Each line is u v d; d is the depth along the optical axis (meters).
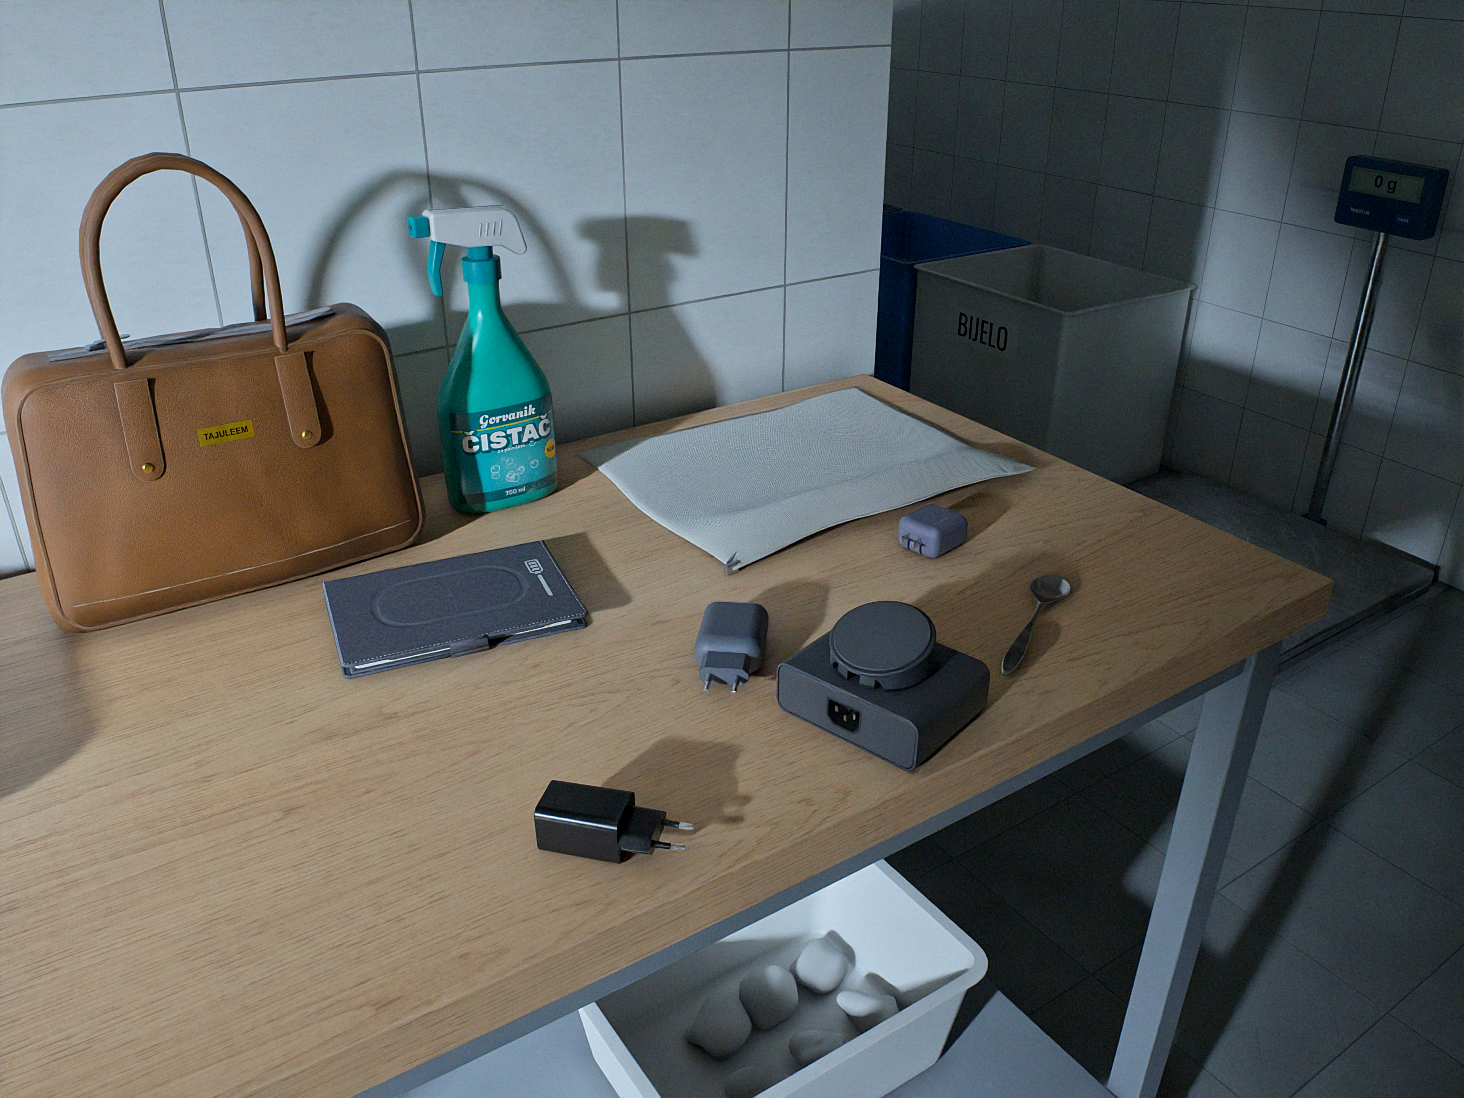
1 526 0.935
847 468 1.126
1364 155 2.546
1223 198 2.942
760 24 1.145
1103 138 3.207
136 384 0.795
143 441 0.806
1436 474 2.656
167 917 0.604
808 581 0.931
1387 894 1.799
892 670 0.717
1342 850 1.892
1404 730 2.187
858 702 0.722
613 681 0.805
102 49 0.844
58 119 0.846
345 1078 0.539
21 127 0.834
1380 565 2.619
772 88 1.182
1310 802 2.003
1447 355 2.563
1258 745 2.152
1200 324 3.104
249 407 0.842
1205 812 1.034
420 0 0.958
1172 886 1.092
